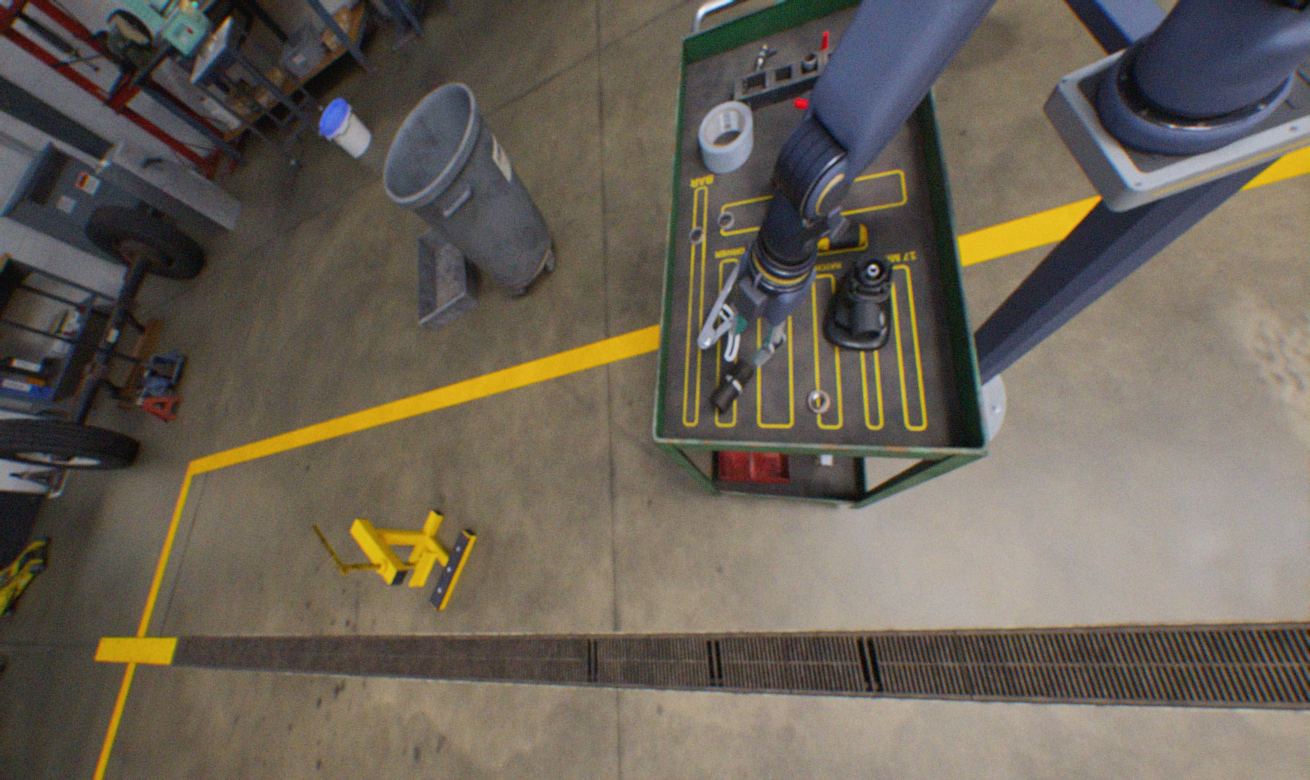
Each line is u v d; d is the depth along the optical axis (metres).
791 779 1.115
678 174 0.796
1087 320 1.137
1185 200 0.472
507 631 1.587
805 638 1.196
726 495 1.401
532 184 2.314
